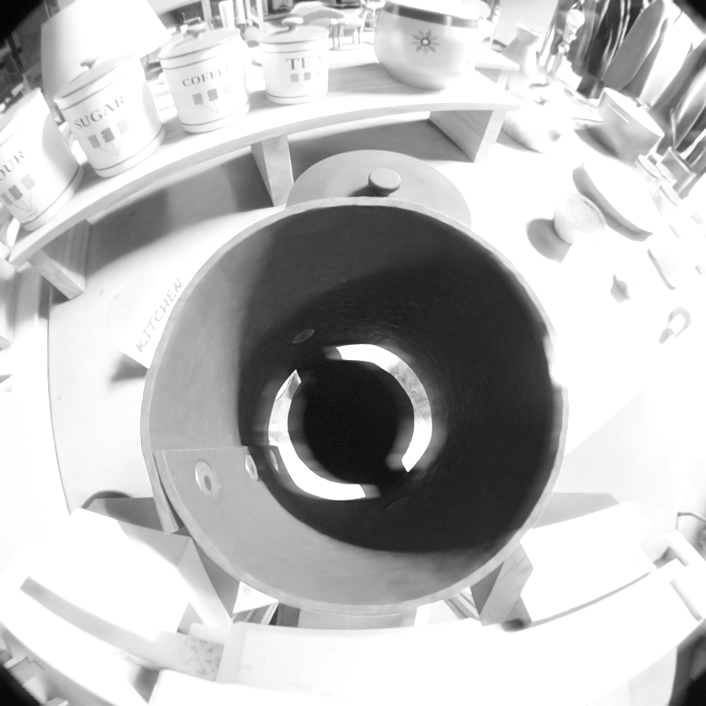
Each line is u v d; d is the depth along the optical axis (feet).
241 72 1.018
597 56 2.277
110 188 1.054
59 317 1.394
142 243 1.572
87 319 1.397
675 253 1.572
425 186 1.256
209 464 0.199
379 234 0.216
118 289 1.465
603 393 1.374
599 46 2.104
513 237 1.679
